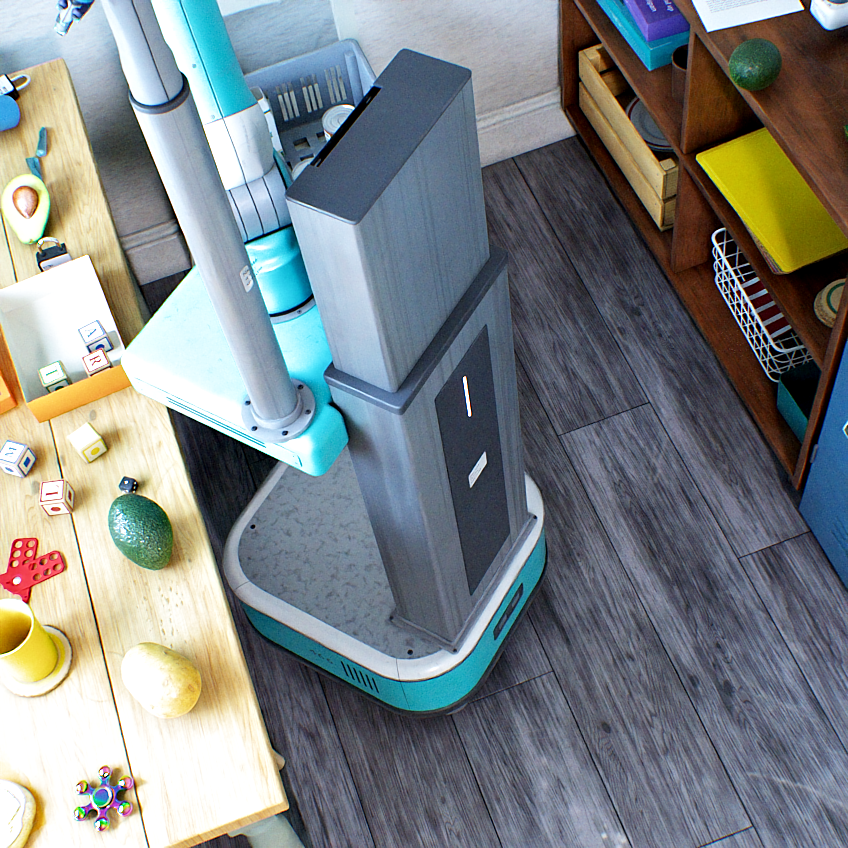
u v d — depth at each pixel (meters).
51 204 1.948
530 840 2.089
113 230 1.905
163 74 1.069
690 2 1.961
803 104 1.823
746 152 2.186
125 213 2.662
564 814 2.105
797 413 2.224
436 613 1.937
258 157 1.434
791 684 2.176
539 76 2.749
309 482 2.212
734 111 2.186
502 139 2.837
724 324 2.427
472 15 2.557
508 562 2.079
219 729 1.470
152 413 1.718
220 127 1.394
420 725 2.214
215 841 2.149
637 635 2.255
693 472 2.414
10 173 1.994
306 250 1.302
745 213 2.116
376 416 1.495
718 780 2.105
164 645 1.535
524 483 2.006
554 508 2.408
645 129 2.680
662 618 2.266
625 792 2.113
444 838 2.107
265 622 2.156
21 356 1.793
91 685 1.518
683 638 2.242
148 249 2.740
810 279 2.059
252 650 2.326
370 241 1.253
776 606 2.253
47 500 1.623
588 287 2.674
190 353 1.591
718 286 2.470
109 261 1.872
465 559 1.883
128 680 1.457
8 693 1.525
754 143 2.195
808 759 2.106
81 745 1.480
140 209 2.667
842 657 2.191
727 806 2.082
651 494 2.399
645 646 2.242
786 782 2.091
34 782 1.463
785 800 2.076
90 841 1.419
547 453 2.473
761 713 2.156
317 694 2.266
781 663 2.198
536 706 2.208
